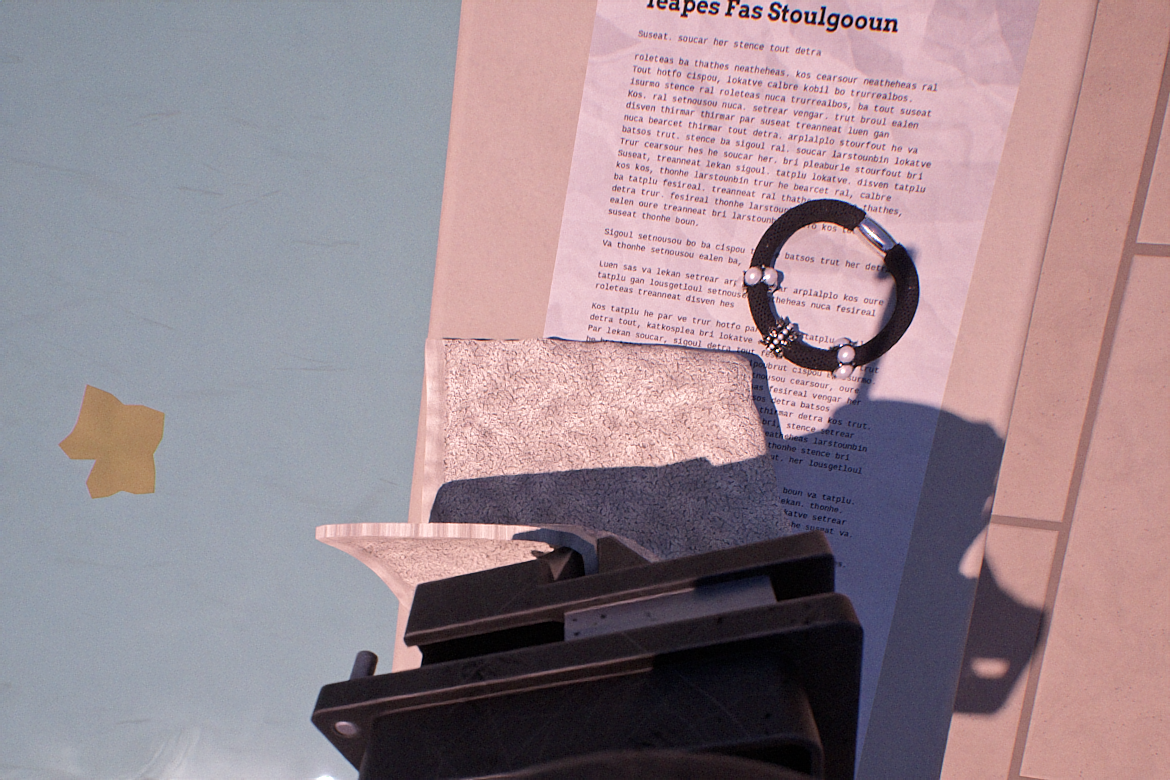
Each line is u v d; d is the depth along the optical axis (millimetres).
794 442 270
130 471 386
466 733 119
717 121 262
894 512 269
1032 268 258
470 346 268
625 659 115
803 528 273
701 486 248
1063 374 734
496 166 272
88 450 388
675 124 264
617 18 262
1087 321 727
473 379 269
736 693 108
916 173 257
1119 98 706
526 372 265
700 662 114
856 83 257
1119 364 728
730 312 268
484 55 268
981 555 270
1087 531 746
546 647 123
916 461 267
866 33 255
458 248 276
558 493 260
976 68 253
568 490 259
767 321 255
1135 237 718
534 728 115
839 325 265
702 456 246
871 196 260
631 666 116
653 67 263
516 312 276
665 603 125
